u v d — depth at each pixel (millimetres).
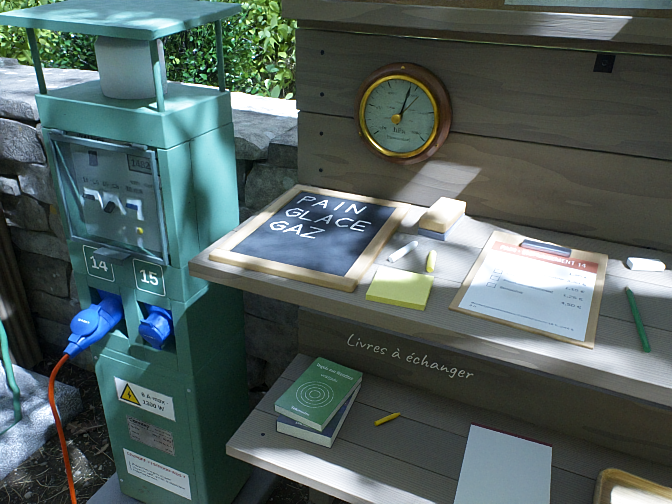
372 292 734
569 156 871
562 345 657
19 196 1741
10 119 1601
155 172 958
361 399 1155
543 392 1065
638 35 728
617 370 620
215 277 803
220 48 1026
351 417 1110
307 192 1033
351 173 1036
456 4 841
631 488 975
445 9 807
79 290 1191
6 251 1770
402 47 905
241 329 1311
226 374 1287
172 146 948
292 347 1518
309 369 1164
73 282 1804
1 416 1697
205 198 1066
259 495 1482
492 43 859
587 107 833
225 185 1120
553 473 1004
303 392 1103
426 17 822
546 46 822
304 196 1016
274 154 1290
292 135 1329
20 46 4615
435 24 821
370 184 1030
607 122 831
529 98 860
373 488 966
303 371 1228
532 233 920
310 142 1044
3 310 1805
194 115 984
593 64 807
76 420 1757
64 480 1562
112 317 1161
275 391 1171
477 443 1052
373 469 1001
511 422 1109
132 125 944
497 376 1092
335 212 957
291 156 1279
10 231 1835
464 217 969
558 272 799
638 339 672
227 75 2656
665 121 801
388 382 1203
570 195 895
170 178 960
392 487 969
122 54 954
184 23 882
